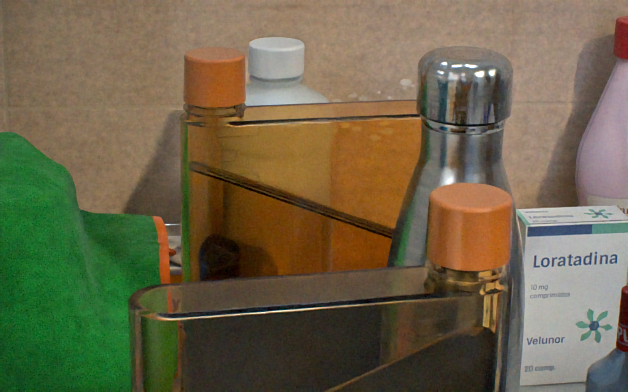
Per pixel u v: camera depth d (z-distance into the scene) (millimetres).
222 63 770
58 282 816
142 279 858
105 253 875
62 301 814
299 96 920
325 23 1013
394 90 1032
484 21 1021
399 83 1031
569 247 948
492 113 708
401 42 1021
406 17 1016
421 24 1019
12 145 859
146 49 1009
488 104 705
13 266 808
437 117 710
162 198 1043
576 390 970
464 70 701
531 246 943
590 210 965
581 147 1012
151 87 1017
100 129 1024
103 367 815
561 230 943
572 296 959
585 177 1010
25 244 810
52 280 814
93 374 812
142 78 1015
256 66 917
